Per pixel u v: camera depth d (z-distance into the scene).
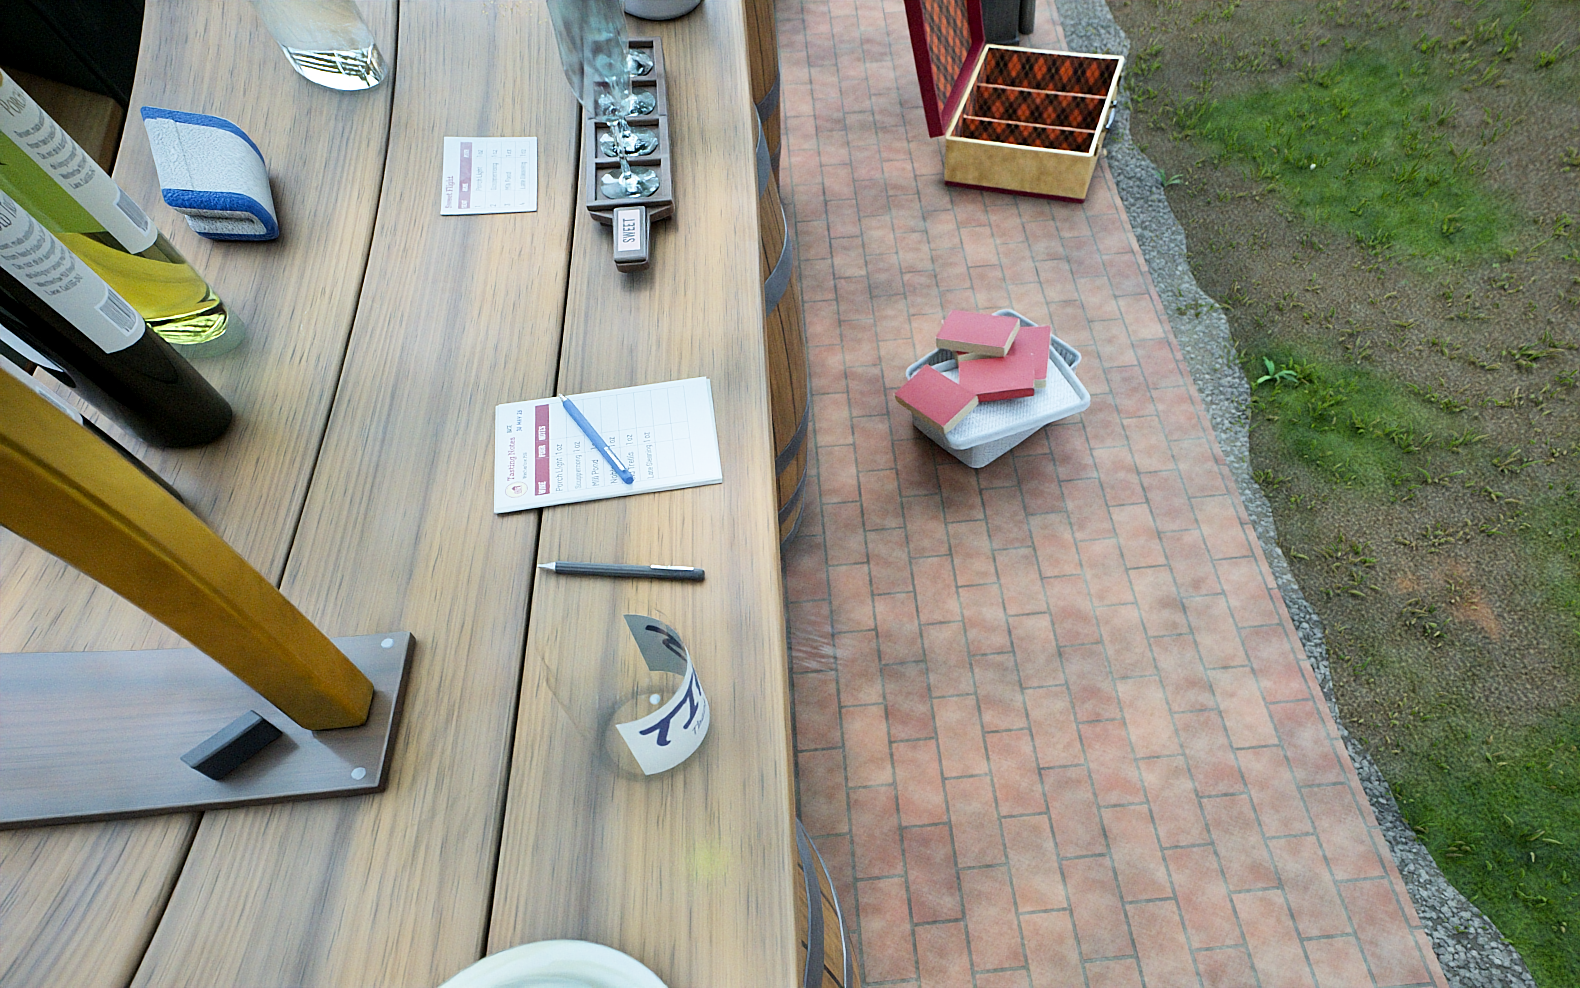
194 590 0.503
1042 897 1.610
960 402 1.988
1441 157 2.742
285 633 0.559
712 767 0.631
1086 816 1.691
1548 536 2.024
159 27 1.081
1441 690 1.826
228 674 0.663
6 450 0.431
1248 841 1.660
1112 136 2.886
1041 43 3.174
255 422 0.817
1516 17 2.994
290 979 0.561
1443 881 1.618
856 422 2.257
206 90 1.046
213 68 1.064
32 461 0.436
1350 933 1.570
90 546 0.474
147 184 0.966
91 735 0.638
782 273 1.507
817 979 0.763
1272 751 1.756
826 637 1.918
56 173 0.758
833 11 3.305
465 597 0.713
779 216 1.490
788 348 1.599
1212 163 2.808
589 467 0.778
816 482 2.154
